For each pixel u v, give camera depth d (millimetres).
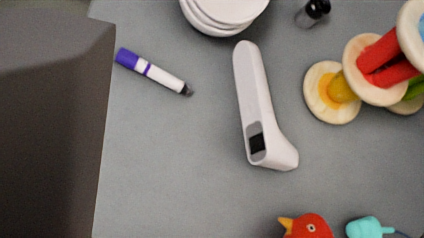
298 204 456
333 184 478
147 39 447
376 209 489
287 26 516
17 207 50
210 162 434
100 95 71
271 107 438
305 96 491
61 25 60
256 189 444
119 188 396
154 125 424
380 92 425
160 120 427
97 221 381
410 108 534
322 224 408
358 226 446
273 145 421
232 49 480
